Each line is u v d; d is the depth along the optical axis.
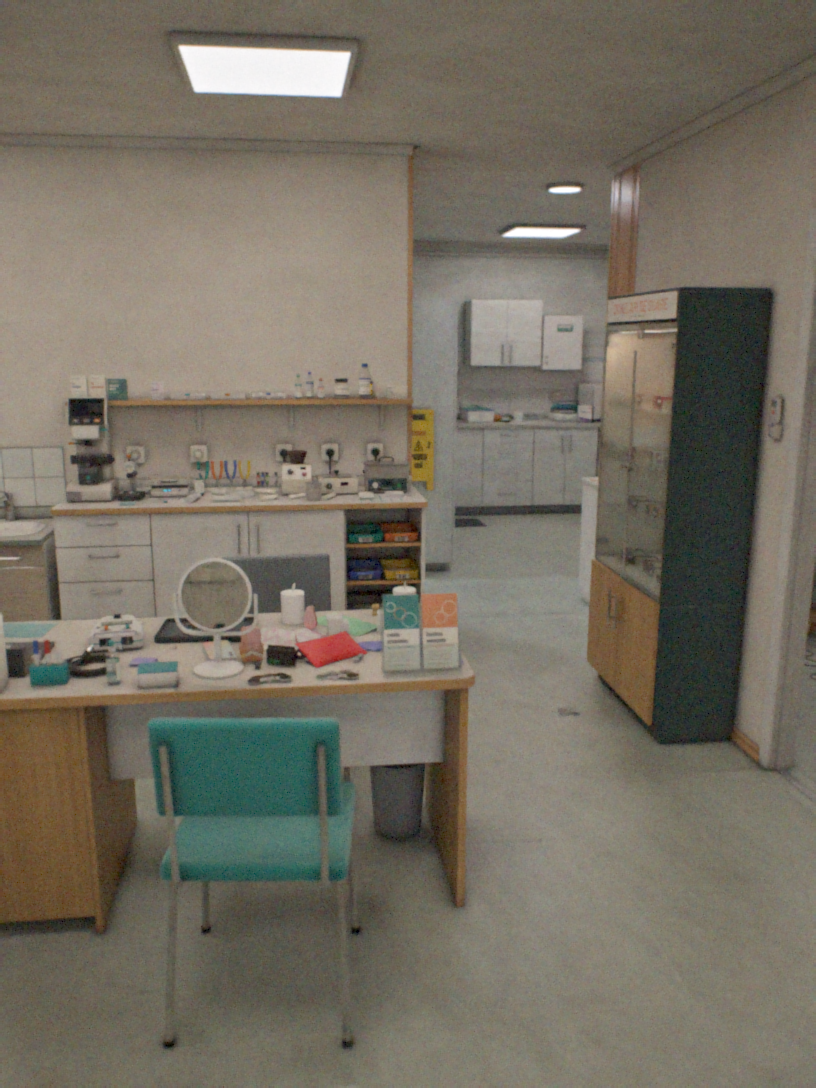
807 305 3.206
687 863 2.932
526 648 5.011
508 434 8.696
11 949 2.501
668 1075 2.074
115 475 4.700
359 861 2.942
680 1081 2.056
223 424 4.714
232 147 4.424
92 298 4.497
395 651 2.545
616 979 2.393
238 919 2.641
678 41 2.943
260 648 2.637
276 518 4.316
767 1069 2.090
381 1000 2.315
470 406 9.021
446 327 6.336
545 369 8.939
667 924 2.621
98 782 2.569
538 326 8.777
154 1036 2.189
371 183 4.549
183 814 2.032
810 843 3.048
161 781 2.000
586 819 3.205
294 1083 2.051
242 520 4.297
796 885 2.810
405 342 4.744
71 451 4.645
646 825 3.165
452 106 3.774
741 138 3.654
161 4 2.631
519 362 8.829
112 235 4.446
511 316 8.722
